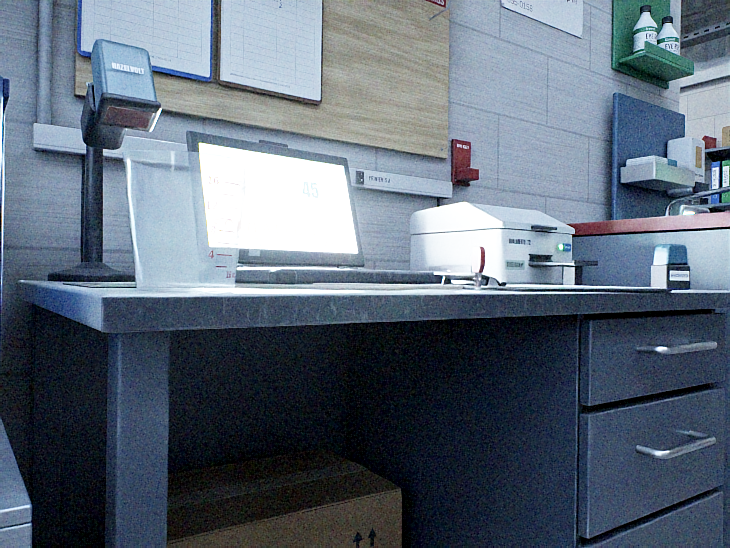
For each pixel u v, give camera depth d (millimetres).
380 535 946
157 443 474
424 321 1046
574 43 1788
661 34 1971
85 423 957
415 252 1268
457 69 1509
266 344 1141
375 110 1341
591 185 1842
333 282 798
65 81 991
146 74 765
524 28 1656
